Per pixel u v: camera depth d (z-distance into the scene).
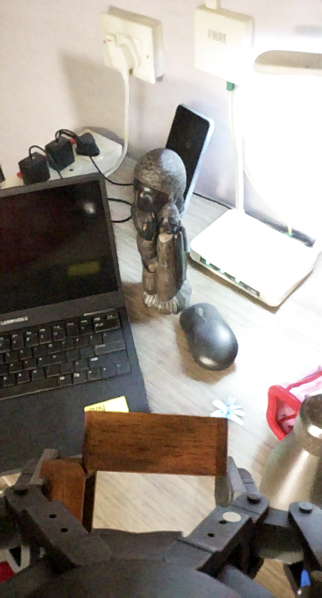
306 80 0.667
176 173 0.584
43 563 0.154
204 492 0.581
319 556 0.163
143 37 0.759
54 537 0.157
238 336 0.714
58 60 0.976
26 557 0.173
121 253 0.826
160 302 0.731
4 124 1.265
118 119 0.967
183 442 0.211
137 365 0.675
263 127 0.758
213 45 0.700
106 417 0.213
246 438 0.620
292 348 0.698
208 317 0.691
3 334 0.717
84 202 0.628
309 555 0.168
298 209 0.811
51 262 0.669
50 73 1.017
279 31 0.649
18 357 0.694
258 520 0.185
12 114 1.211
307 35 0.629
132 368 0.673
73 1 0.854
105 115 0.985
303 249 0.771
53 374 0.671
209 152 0.863
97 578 0.109
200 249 0.780
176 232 0.641
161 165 0.576
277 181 0.804
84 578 0.110
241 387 0.664
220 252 0.774
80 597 0.105
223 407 0.632
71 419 0.630
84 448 0.212
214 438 0.212
